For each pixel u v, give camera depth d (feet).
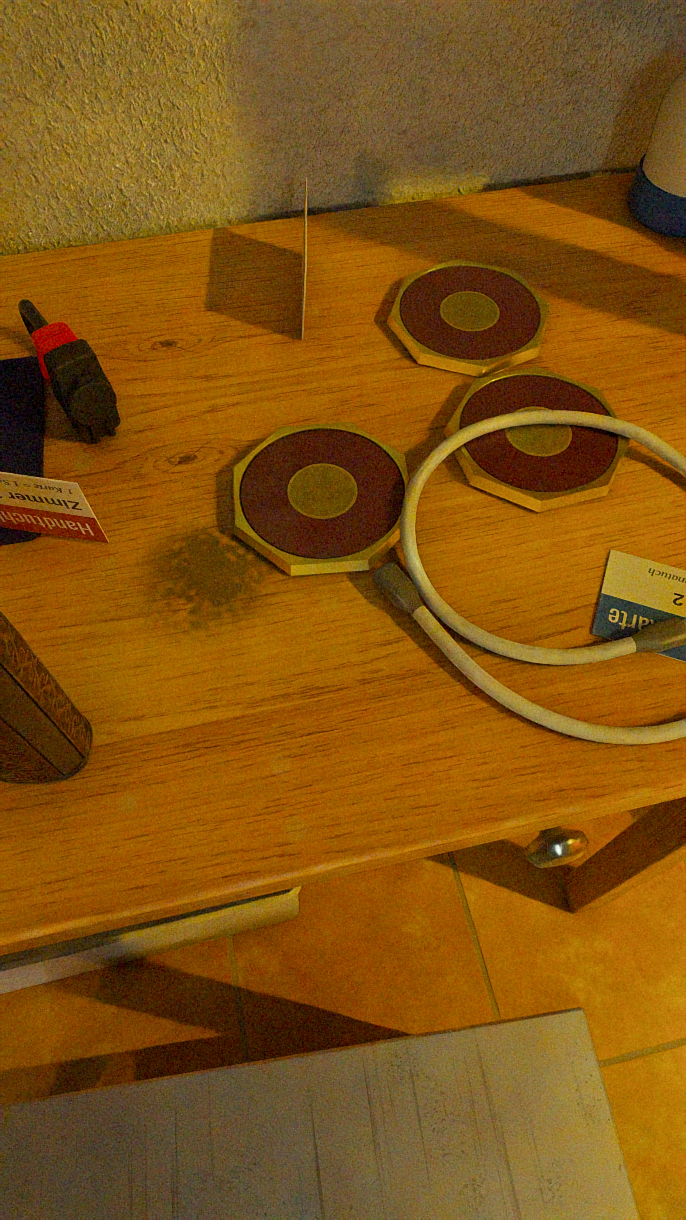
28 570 1.332
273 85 1.643
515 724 1.194
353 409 1.522
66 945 3.326
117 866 1.086
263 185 1.822
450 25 1.620
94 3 1.454
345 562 1.308
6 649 0.858
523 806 1.131
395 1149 1.105
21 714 0.938
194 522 1.384
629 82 1.806
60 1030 3.175
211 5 1.498
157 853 1.095
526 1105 1.132
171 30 1.518
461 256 1.759
